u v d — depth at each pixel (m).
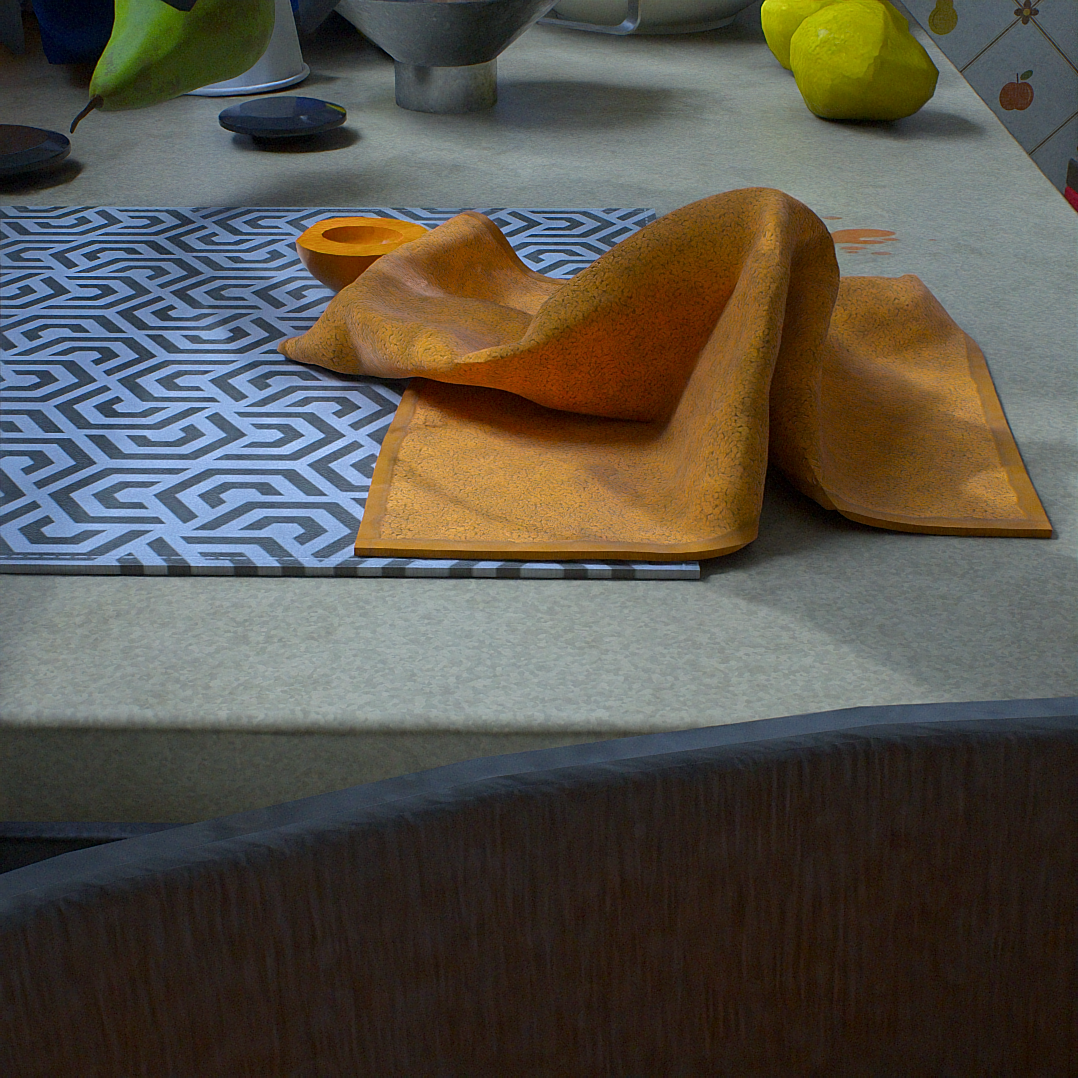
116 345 0.590
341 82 0.929
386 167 0.787
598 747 0.108
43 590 0.449
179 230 0.699
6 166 0.748
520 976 0.108
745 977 0.111
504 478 0.492
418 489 0.487
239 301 0.627
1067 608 0.439
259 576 0.455
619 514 0.472
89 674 0.413
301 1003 0.103
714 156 0.801
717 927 0.110
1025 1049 0.116
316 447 0.518
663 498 0.479
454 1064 0.108
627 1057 0.111
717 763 0.107
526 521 0.470
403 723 0.397
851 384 0.552
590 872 0.107
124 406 0.545
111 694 0.406
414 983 0.105
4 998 0.095
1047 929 0.113
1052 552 0.465
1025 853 0.112
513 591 0.447
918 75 0.821
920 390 0.553
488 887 0.105
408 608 0.440
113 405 0.546
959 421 0.533
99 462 0.509
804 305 0.510
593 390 0.514
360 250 0.610
